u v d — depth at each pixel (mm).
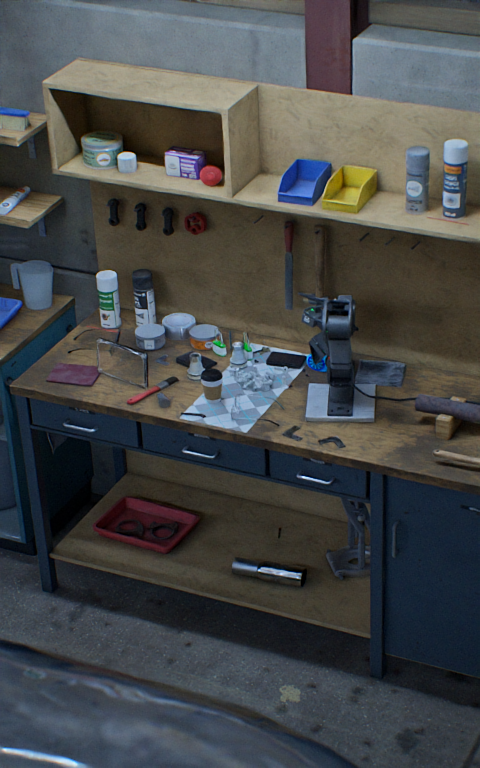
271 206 5102
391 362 5424
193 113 5280
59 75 5238
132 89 5127
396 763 5173
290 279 5414
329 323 4939
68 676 5549
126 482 6169
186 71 5229
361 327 5463
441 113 4935
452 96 4912
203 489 6118
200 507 6025
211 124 5275
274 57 5079
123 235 5652
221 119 5250
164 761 5209
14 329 5721
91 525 5953
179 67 5232
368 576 5666
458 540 5067
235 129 5059
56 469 6073
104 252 5725
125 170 5311
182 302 5706
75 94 5352
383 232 5234
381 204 5080
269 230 5403
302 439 5106
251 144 5184
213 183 5211
